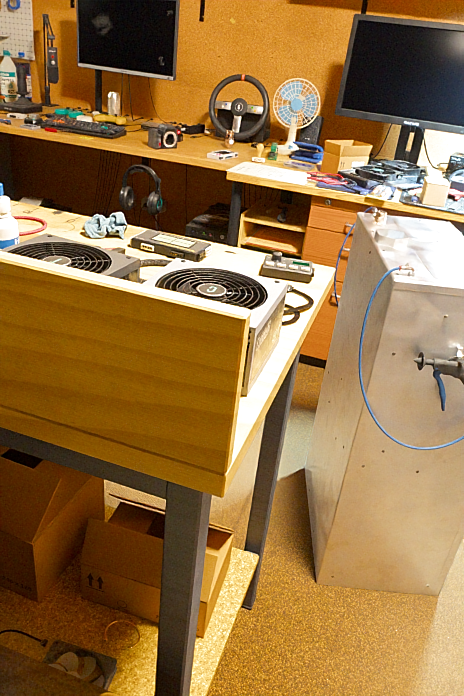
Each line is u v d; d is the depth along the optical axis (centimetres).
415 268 112.3
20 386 56.2
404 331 110.9
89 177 329.4
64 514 111.5
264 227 252.5
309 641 132.2
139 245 100.6
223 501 168.7
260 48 270.9
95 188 331.2
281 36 265.8
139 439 54.1
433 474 127.5
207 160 225.7
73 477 118.3
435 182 194.1
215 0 268.1
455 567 155.4
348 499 132.1
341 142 226.5
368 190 206.6
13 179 346.4
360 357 115.5
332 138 278.0
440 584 144.4
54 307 50.6
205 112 292.2
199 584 69.2
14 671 71.9
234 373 47.4
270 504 122.4
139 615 110.0
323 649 130.8
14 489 106.9
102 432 55.3
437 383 114.0
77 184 333.9
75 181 333.4
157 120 302.1
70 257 77.9
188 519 61.0
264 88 254.7
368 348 119.7
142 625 108.9
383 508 132.9
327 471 148.0
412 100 225.2
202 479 53.8
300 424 205.7
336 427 142.9
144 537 104.9
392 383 116.7
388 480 128.8
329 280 97.6
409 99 225.5
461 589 149.2
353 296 139.6
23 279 50.3
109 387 52.5
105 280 48.4
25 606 109.9
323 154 223.5
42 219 108.0
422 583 144.4
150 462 55.0
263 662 126.7
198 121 295.4
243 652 128.3
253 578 132.9
